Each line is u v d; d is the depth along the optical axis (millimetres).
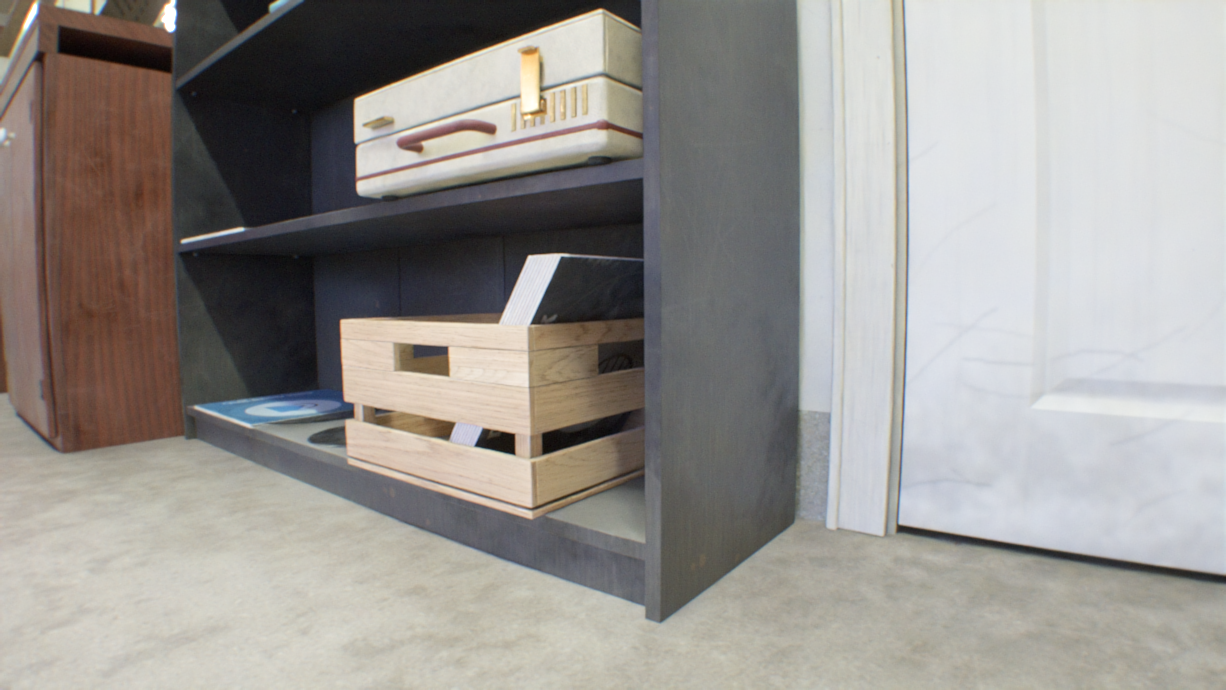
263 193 1443
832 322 823
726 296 661
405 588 661
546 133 593
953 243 727
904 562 707
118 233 1248
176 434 1360
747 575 691
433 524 822
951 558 710
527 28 1068
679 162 579
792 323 806
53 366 1168
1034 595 605
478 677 501
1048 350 681
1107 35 611
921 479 767
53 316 1158
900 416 779
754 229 707
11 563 661
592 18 552
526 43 601
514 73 613
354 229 964
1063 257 662
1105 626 532
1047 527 682
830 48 795
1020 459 697
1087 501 656
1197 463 589
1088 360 651
